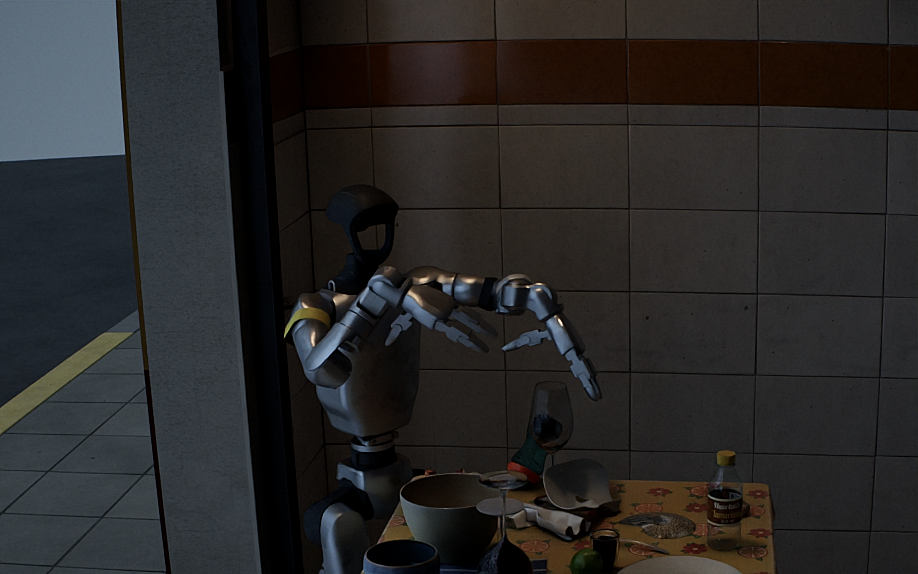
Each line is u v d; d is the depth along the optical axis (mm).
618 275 3589
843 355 3567
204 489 3281
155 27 2945
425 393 3767
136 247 3114
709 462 3713
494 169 3548
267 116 3013
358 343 2639
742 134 3427
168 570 3366
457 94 3499
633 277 3585
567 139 3496
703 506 2763
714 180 3475
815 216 3465
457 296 2935
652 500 2800
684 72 3399
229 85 2997
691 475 3732
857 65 3327
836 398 3606
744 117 3413
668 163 3479
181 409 3225
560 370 3693
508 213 3579
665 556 2501
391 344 2876
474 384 3739
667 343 3627
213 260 3098
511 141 3518
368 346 2847
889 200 3423
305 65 3529
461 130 3527
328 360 2629
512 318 3667
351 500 2973
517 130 3507
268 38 3274
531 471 2852
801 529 3737
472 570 2526
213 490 3279
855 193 3430
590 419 3723
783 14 3315
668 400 3675
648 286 3587
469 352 3713
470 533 2492
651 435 3712
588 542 2624
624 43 3397
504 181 3554
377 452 2969
